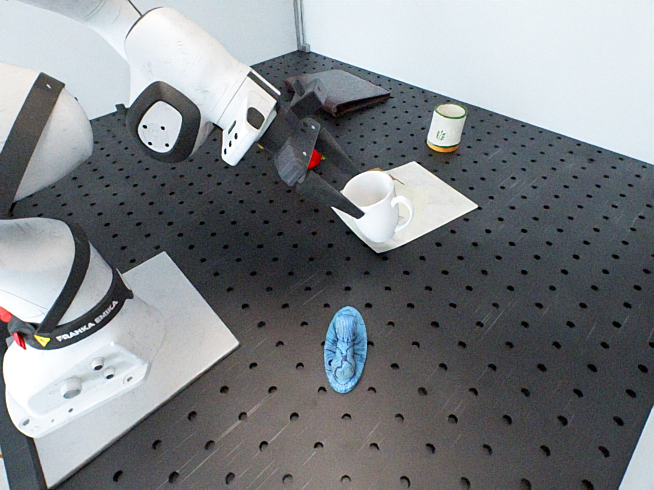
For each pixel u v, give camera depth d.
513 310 0.565
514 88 0.965
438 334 0.541
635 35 0.734
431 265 0.638
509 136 0.940
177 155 0.457
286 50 1.472
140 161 0.932
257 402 0.480
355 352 0.511
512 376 0.491
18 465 0.441
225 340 0.536
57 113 0.314
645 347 0.513
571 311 0.559
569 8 0.790
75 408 0.464
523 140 0.923
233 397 0.486
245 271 0.646
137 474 0.426
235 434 0.453
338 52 1.377
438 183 0.807
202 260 0.677
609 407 0.458
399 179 0.824
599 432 0.438
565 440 0.433
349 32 1.285
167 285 0.615
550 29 0.836
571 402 0.464
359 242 0.686
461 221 0.716
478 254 0.652
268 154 0.926
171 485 0.417
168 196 0.815
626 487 0.385
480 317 0.558
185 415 0.472
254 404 0.478
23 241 0.353
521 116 0.990
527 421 0.450
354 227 0.715
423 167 0.855
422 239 0.685
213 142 0.982
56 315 0.387
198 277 0.640
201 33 0.401
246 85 0.421
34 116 0.299
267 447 0.452
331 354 0.510
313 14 1.370
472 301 0.580
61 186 0.861
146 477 0.424
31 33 0.919
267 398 0.483
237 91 0.417
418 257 0.652
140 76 0.409
